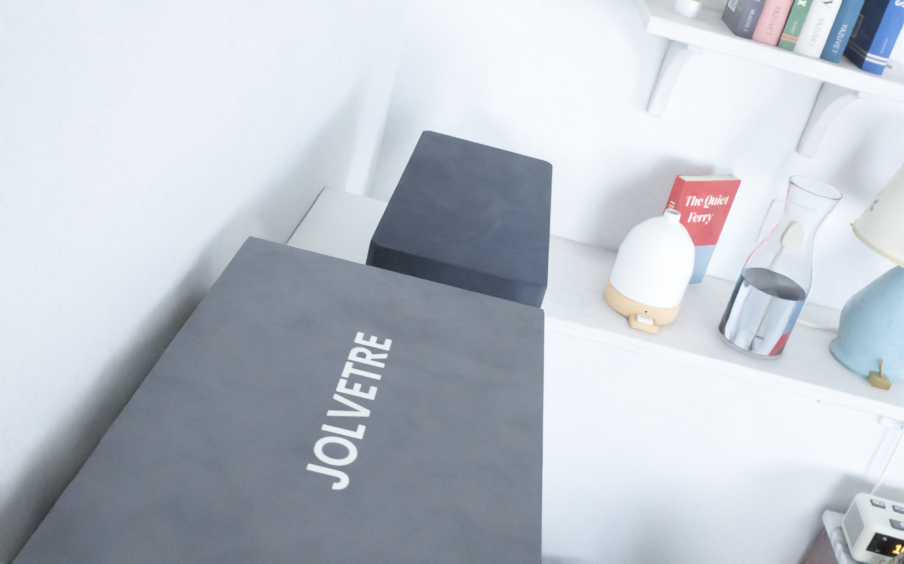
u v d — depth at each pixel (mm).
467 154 937
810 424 1650
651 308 1314
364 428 482
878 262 1505
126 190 449
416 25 1412
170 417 453
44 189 362
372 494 439
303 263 622
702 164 1463
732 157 1453
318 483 437
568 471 1745
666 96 1392
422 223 762
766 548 1780
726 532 1772
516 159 959
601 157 1474
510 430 510
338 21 871
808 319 1481
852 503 1627
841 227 1486
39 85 336
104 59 385
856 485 1697
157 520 393
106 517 388
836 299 1541
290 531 406
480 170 905
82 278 423
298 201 908
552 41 1402
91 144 395
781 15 1169
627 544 1807
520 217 823
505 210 829
